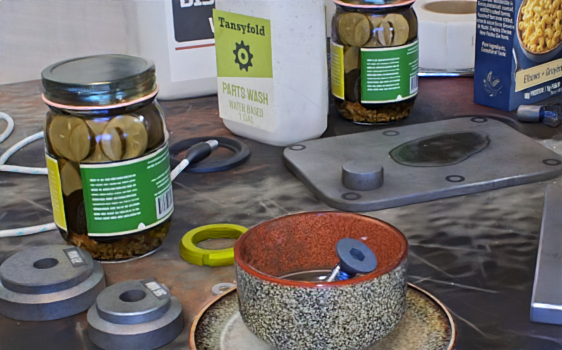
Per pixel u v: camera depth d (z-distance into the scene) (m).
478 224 0.748
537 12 0.967
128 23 1.055
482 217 0.759
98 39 1.254
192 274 0.684
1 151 0.919
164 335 0.598
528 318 0.620
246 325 0.555
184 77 1.031
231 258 0.694
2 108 1.037
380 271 0.528
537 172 0.816
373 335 0.539
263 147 0.911
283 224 0.596
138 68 0.675
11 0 1.192
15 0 1.194
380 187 0.794
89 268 0.649
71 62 0.693
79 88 0.645
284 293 0.523
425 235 0.733
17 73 1.224
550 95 1.022
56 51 1.236
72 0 1.224
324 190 0.791
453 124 0.929
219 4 0.900
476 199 0.791
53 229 0.756
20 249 0.728
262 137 0.914
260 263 0.593
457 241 0.722
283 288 0.522
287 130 0.899
